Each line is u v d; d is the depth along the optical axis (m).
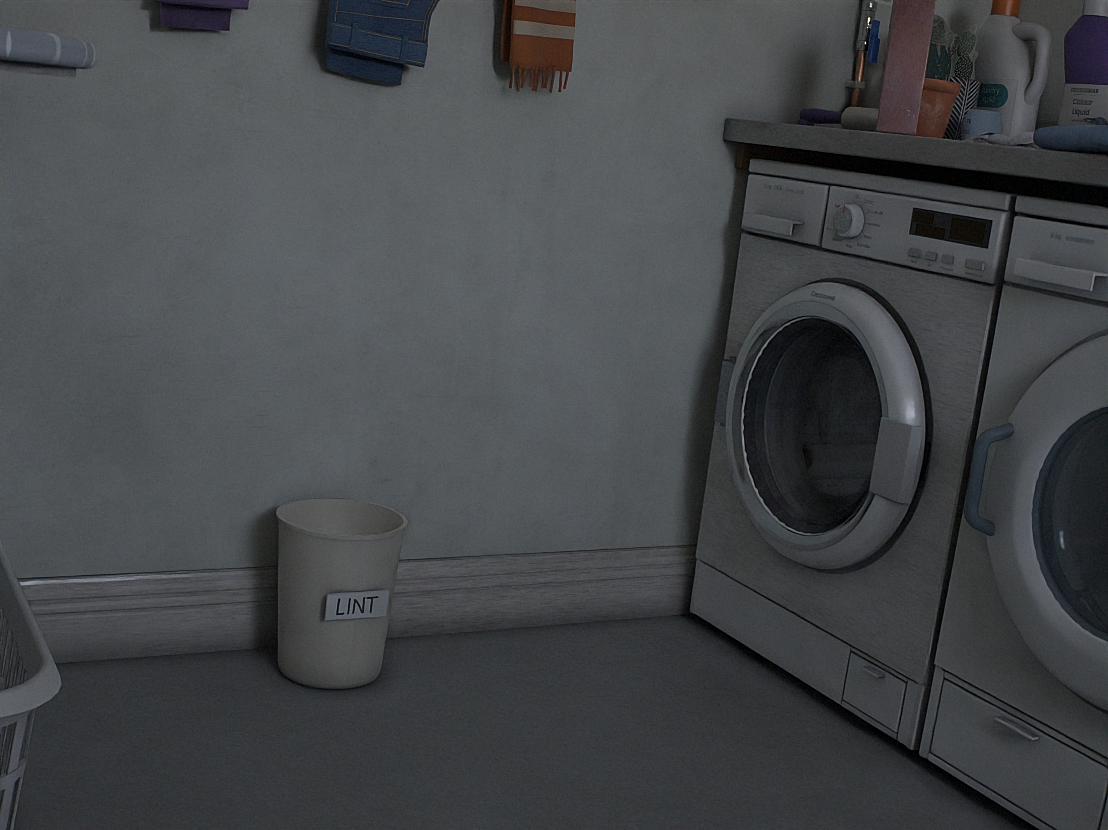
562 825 1.778
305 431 2.196
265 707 2.015
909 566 2.076
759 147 2.452
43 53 0.873
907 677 2.086
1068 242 1.811
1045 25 2.607
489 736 2.010
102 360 2.019
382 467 2.274
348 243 2.157
